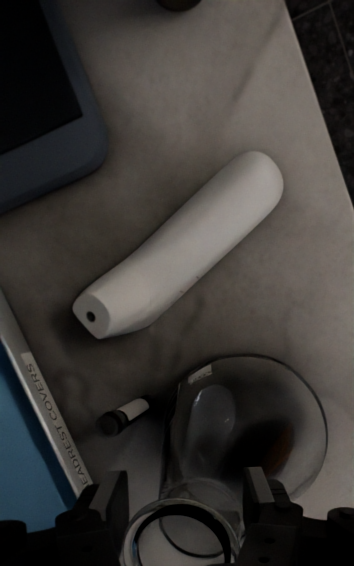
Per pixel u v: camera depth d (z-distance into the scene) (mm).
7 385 345
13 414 350
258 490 165
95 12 293
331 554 143
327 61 1072
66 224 322
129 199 315
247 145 301
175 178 309
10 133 291
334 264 311
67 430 345
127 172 311
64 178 300
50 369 346
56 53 279
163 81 298
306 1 1051
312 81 1084
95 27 295
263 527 125
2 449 357
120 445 354
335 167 299
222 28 288
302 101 292
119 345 337
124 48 296
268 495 161
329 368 326
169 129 303
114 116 305
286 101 293
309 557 144
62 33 280
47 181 299
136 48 295
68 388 348
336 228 306
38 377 334
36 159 296
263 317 323
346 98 1085
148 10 290
